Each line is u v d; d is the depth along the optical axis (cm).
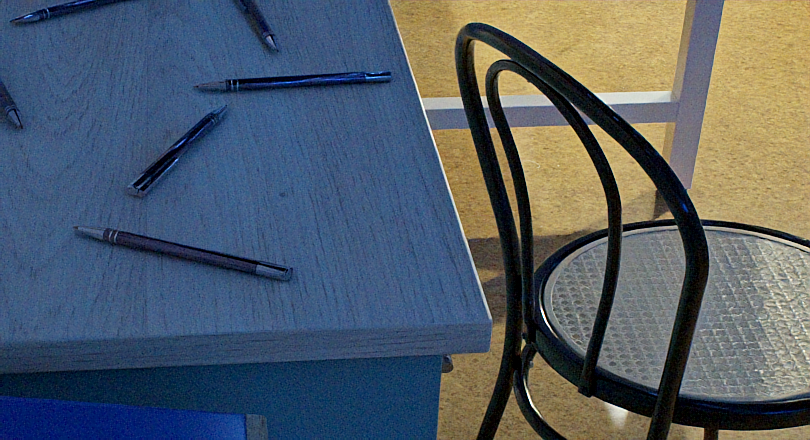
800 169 296.1
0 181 102.5
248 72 117.3
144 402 92.9
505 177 291.0
